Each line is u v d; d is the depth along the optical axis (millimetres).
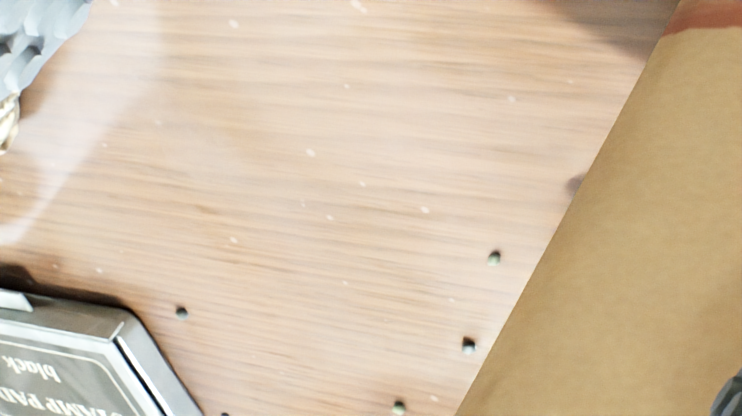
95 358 438
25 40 86
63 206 413
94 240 419
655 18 262
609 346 137
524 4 275
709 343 135
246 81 332
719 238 143
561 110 291
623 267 144
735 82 158
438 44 294
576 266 146
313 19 306
